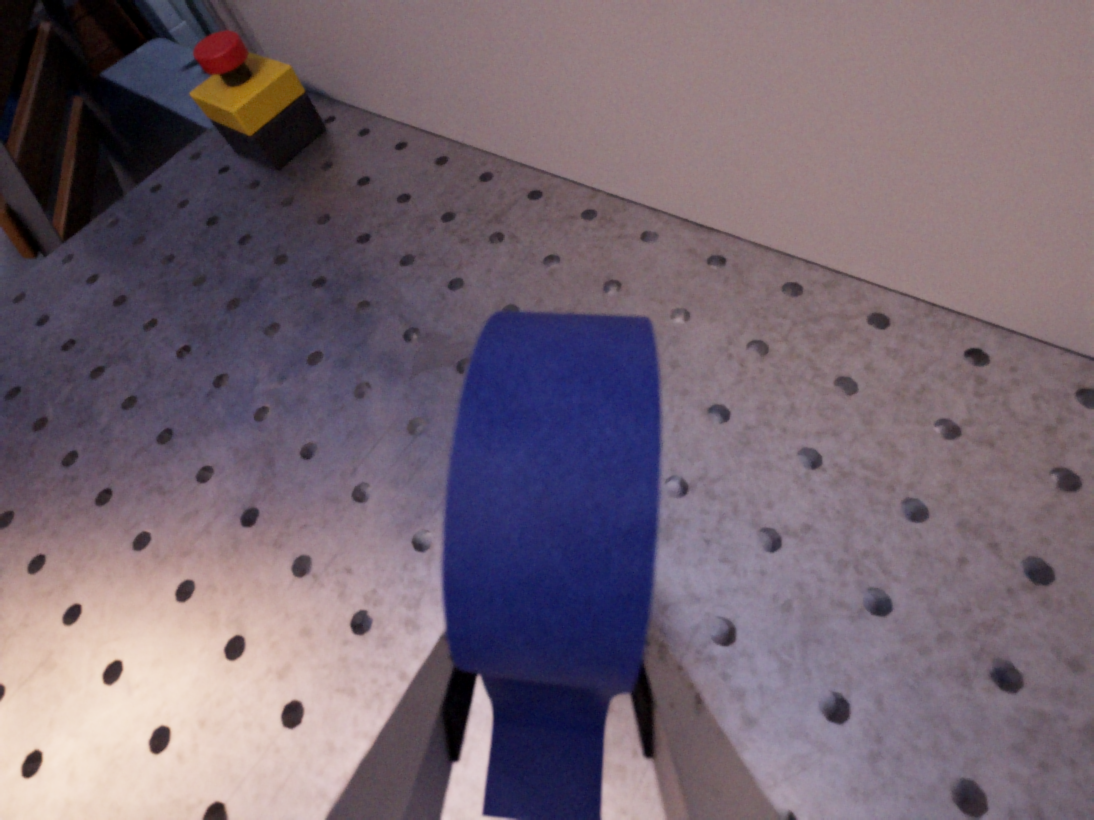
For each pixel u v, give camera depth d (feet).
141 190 1.371
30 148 1.552
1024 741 0.557
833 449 0.741
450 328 0.967
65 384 1.068
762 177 0.819
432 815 0.256
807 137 0.723
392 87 1.214
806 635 0.638
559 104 0.947
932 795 0.549
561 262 0.999
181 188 1.344
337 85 1.352
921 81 0.591
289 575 0.788
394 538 0.788
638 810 0.584
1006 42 0.522
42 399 1.059
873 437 0.739
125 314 1.142
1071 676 0.577
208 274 1.160
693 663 0.644
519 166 1.157
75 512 0.910
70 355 1.108
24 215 1.391
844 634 0.632
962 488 0.688
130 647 0.776
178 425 0.965
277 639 0.744
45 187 1.611
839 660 0.620
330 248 1.132
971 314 0.797
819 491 0.716
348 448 0.879
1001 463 0.694
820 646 0.630
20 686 0.775
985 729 0.567
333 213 1.189
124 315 1.141
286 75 1.206
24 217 1.395
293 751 0.672
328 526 0.816
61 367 1.095
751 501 0.725
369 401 0.918
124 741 0.713
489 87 1.020
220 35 1.153
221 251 1.191
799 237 0.872
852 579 0.658
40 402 1.055
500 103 1.039
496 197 1.121
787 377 0.806
